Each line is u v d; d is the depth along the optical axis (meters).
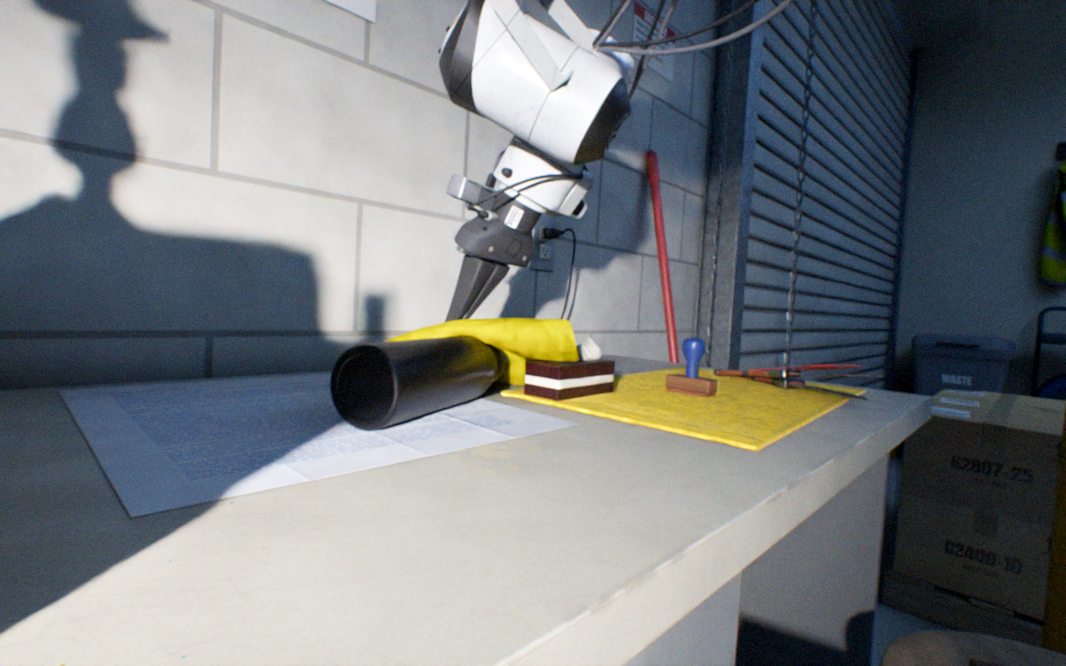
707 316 1.587
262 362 0.717
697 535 0.272
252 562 0.221
